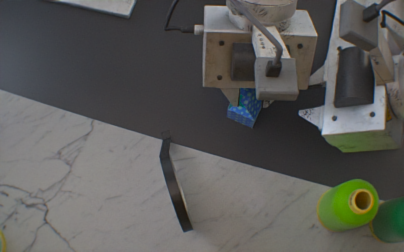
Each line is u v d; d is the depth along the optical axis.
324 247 0.574
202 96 0.640
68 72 0.654
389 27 0.575
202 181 0.604
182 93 0.642
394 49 0.486
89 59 0.660
